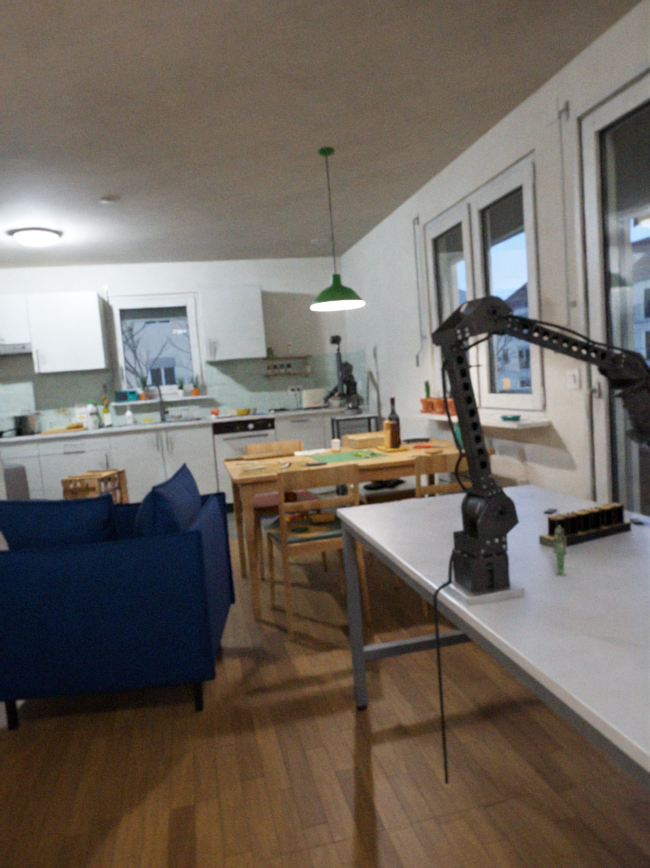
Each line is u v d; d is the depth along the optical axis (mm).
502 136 3172
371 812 1677
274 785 1822
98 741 2129
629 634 1015
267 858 1544
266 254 6001
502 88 2802
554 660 947
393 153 3520
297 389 6355
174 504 2237
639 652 951
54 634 2062
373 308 5514
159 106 2709
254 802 1755
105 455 5424
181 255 5743
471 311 1174
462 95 2841
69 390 5907
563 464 2931
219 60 2368
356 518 1998
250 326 5901
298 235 5322
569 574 1320
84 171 3416
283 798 1762
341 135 3197
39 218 4226
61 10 1987
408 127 3163
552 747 1896
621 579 1266
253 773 1886
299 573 3807
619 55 2327
